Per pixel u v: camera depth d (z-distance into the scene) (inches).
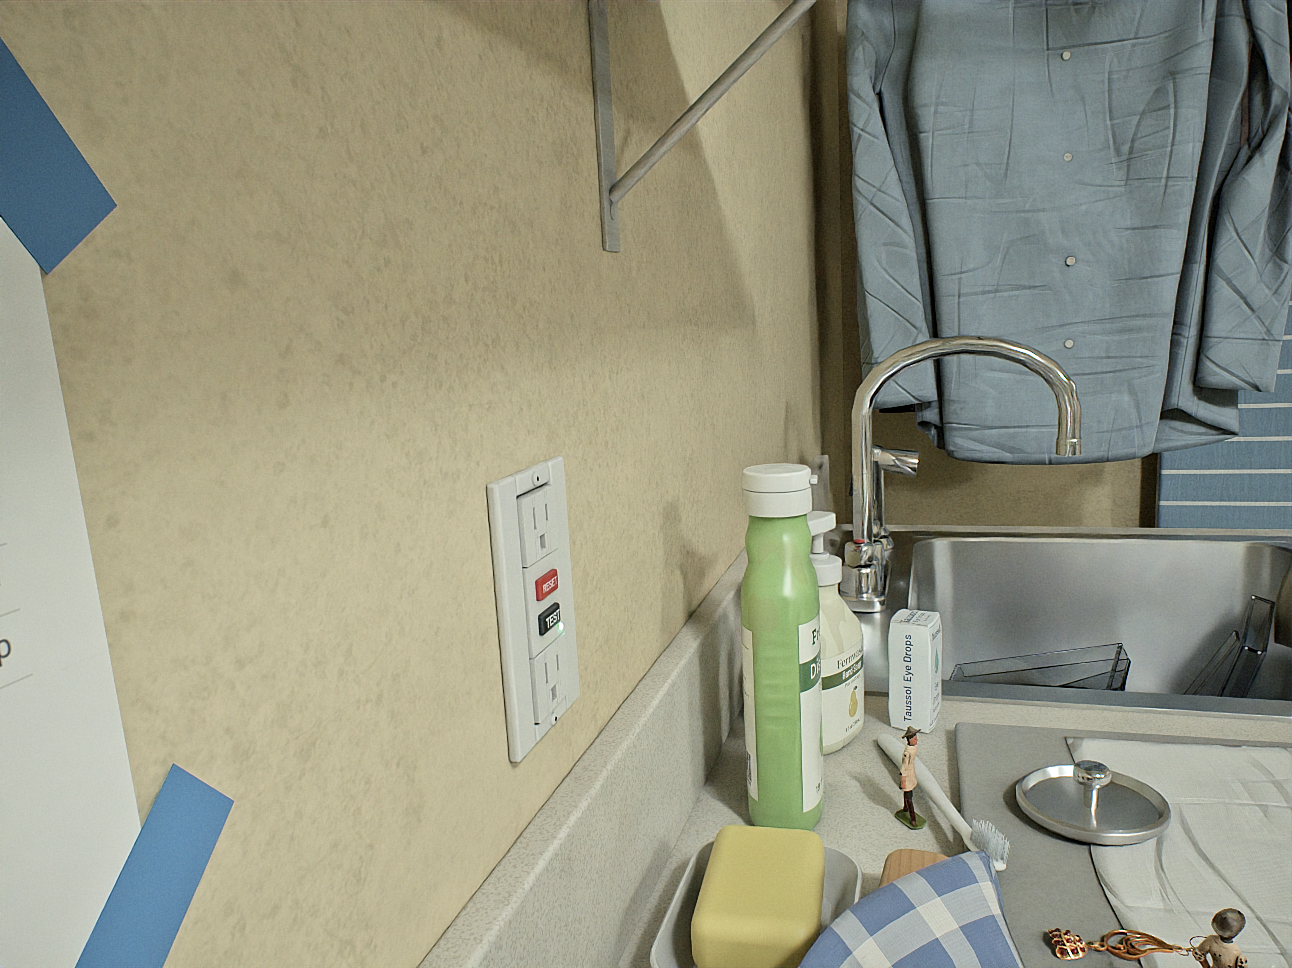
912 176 46.23
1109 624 46.70
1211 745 24.14
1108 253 44.09
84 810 7.48
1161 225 42.68
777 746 21.47
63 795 7.30
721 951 16.34
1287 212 41.24
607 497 19.57
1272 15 39.88
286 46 9.90
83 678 7.47
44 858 7.14
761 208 36.75
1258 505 59.80
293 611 10.01
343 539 10.86
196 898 8.70
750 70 34.56
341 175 10.82
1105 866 19.31
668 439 24.02
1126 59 42.92
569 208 17.53
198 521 8.72
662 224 23.48
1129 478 64.54
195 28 8.69
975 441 46.74
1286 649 43.00
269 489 9.65
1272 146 40.61
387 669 11.73
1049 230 44.26
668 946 17.37
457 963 12.32
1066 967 16.56
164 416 8.34
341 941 10.82
